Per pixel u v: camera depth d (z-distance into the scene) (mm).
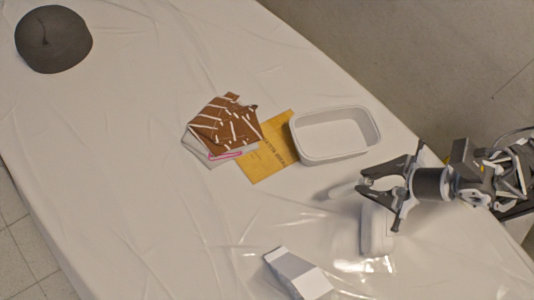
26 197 805
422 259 797
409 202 573
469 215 839
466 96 1196
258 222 818
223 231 806
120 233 794
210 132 839
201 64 965
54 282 1414
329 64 967
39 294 1389
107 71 950
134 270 764
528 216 1114
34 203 795
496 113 1123
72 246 763
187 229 806
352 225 822
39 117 893
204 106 920
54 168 843
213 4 1046
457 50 1105
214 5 1045
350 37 1537
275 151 877
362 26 1424
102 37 993
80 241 773
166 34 1001
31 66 920
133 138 881
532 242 1302
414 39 1236
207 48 986
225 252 789
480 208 854
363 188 636
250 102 928
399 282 776
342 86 951
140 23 1015
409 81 1404
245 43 996
